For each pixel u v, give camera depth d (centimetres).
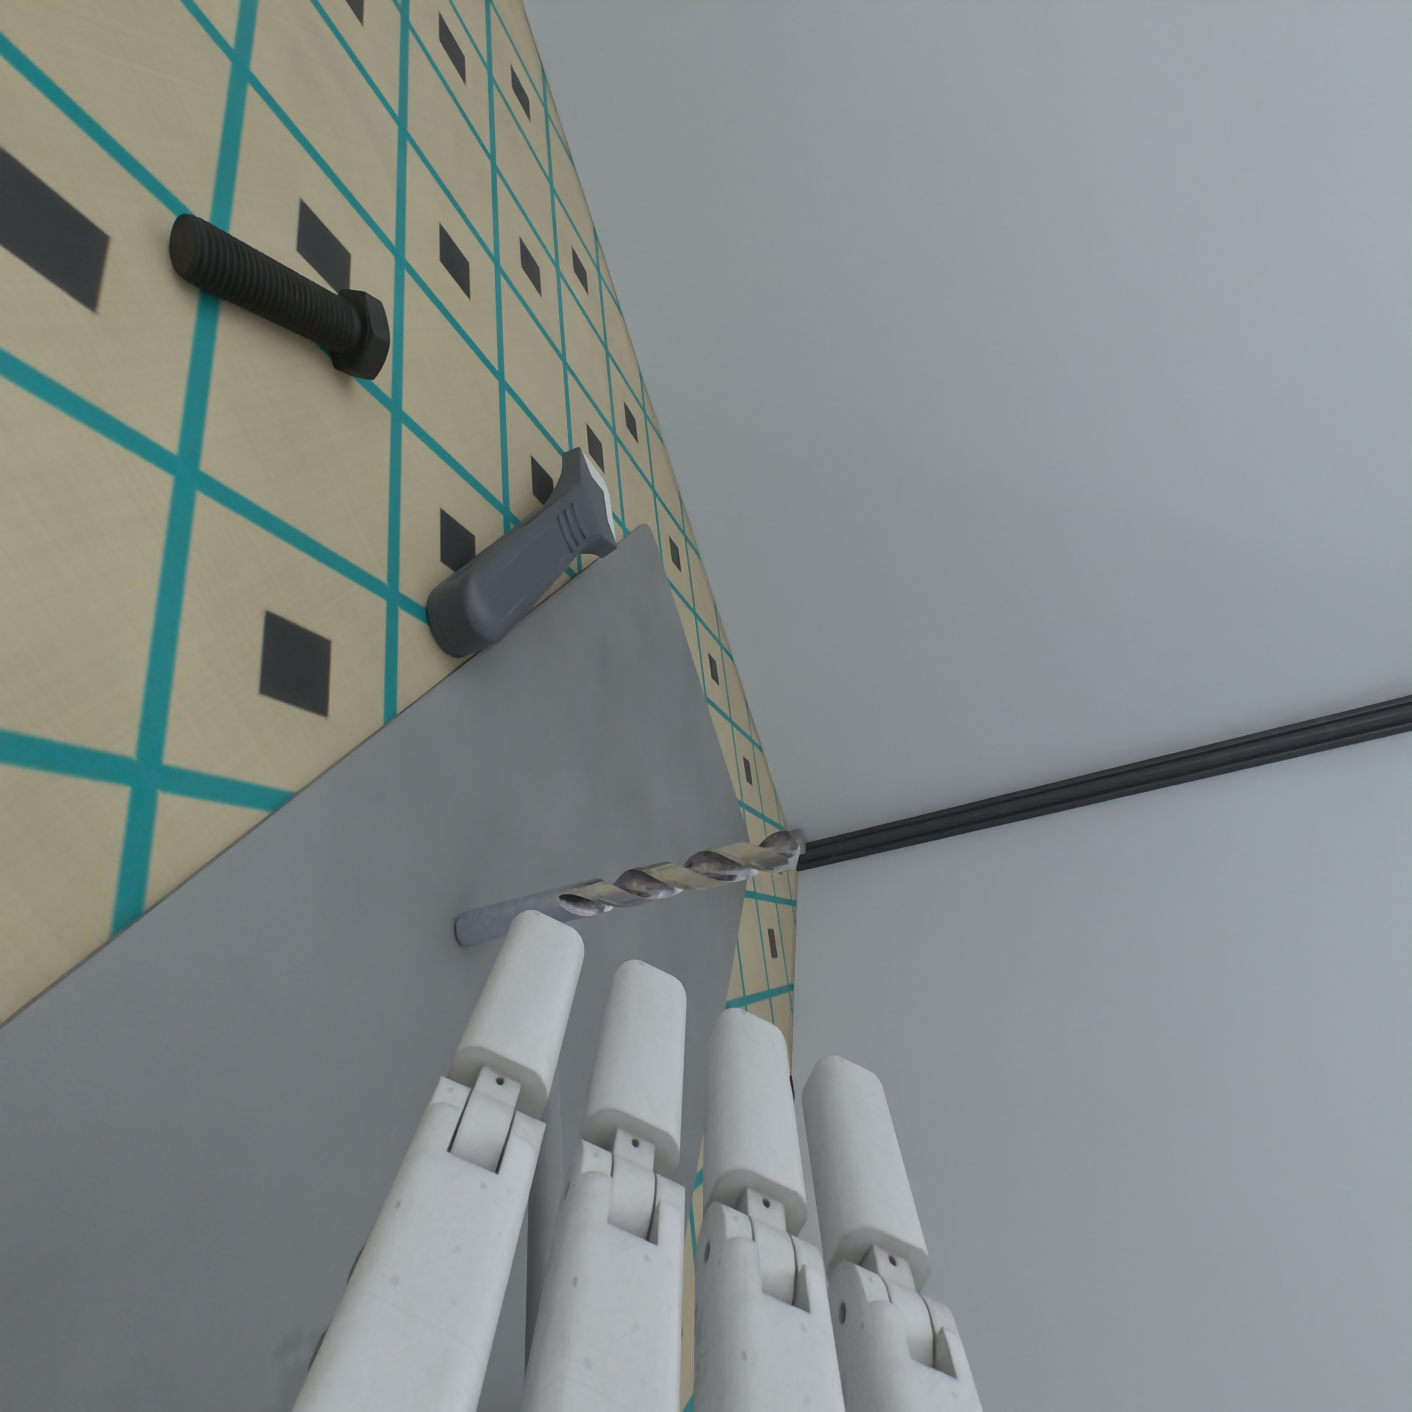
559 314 45.8
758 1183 8.8
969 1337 40.3
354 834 20.1
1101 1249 40.8
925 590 64.6
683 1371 31.9
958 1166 47.7
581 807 33.4
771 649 70.6
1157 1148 43.4
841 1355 8.1
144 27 19.7
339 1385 5.2
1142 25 45.5
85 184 17.0
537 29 52.7
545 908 21.7
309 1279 16.1
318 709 20.3
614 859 35.5
